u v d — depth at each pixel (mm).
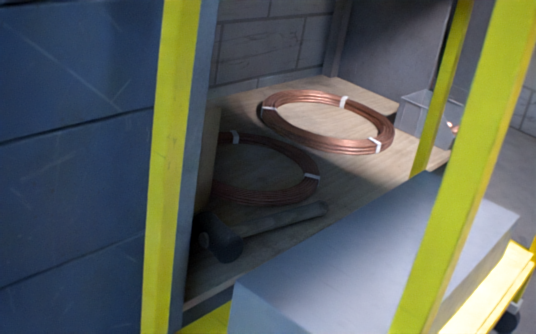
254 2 1697
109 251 692
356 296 743
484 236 935
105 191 646
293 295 726
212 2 648
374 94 1979
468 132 365
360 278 780
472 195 374
